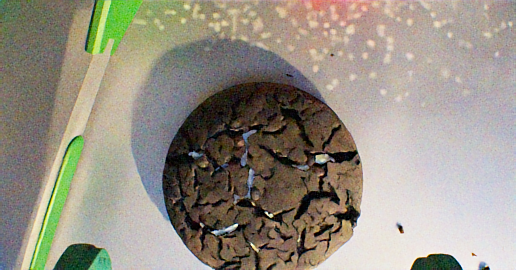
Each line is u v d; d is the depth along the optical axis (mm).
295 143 244
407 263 260
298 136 245
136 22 265
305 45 260
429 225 259
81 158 270
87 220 271
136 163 268
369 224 261
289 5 260
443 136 257
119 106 268
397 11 256
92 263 138
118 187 269
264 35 261
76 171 271
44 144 271
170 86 265
